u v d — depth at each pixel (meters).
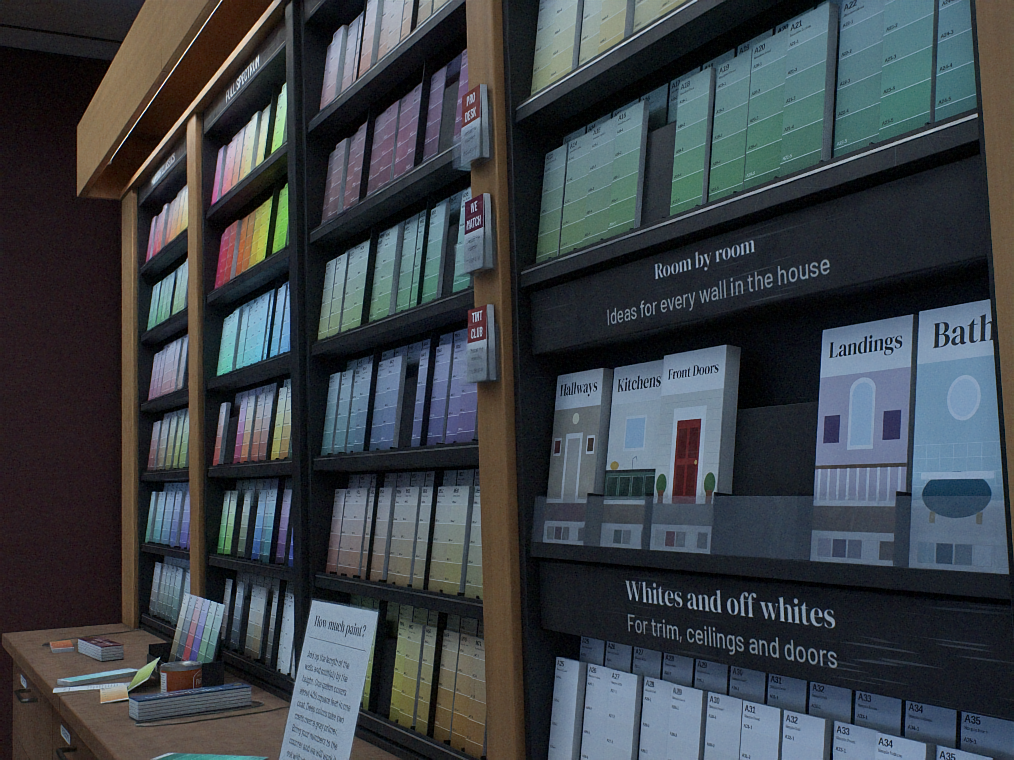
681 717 1.144
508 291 1.393
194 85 3.165
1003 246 0.766
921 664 0.860
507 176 1.405
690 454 1.131
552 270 1.320
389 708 1.772
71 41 4.664
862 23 0.955
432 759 1.608
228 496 2.654
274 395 2.444
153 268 3.310
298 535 2.035
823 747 0.974
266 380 2.575
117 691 2.276
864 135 0.932
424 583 1.634
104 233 4.828
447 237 1.644
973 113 0.816
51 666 2.656
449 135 1.623
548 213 1.385
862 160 0.906
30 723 2.925
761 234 1.024
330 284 2.040
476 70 1.452
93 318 4.776
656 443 1.205
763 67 1.057
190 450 2.747
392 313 1.774
